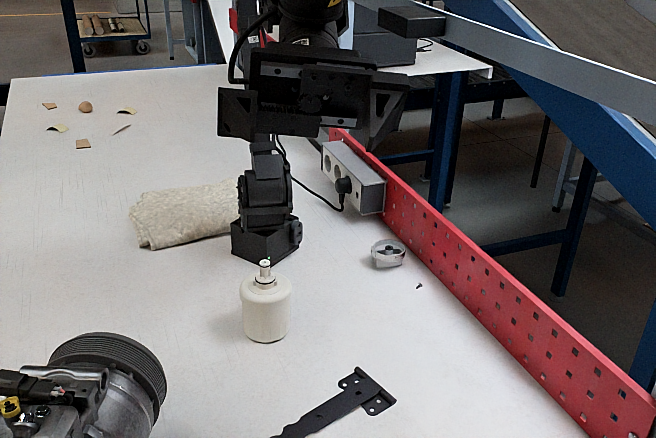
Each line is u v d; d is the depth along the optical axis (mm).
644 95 618
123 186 1362
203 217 1180
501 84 3492
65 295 1003
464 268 977
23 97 1887
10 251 1117
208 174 1429
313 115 517
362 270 1087
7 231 1179
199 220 1171
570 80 707
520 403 816
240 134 485
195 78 2119
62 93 1932
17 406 514
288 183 1004
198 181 1394
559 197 3176
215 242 1160
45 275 1052
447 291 1037
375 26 1480
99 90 1970
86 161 1477
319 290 1031
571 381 781
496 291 903
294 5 525
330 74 488
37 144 1562
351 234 1199
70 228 1194
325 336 926
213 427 768
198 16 4063
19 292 1008
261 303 864
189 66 2269
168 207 1212
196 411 790
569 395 789
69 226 1201
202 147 1573
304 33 533
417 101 3335
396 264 1095
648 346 1288
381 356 890
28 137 1602
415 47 1548
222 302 995
